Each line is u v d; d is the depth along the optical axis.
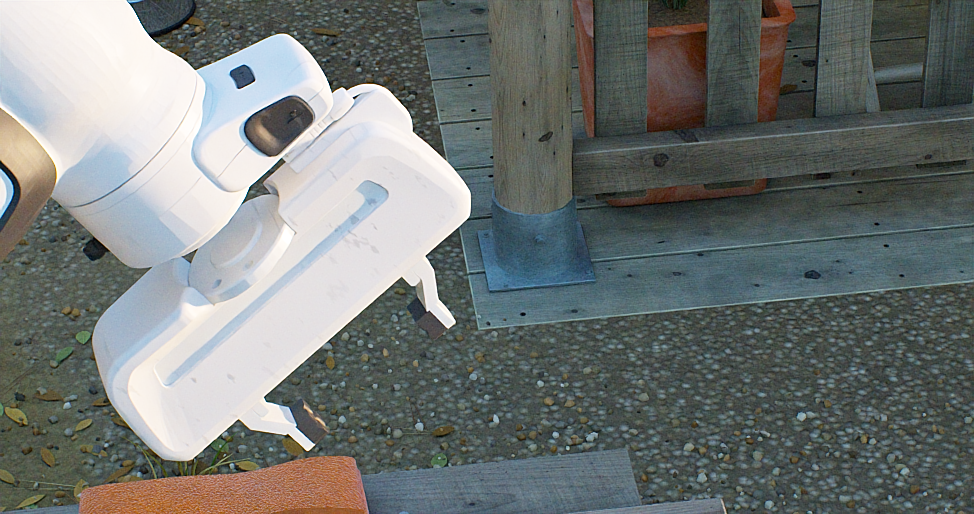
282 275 1.074
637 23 3.003
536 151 3.008
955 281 3.091
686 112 3.178
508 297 3.094
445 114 3.508
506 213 3.076
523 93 2.957
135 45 0.993
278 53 1.046
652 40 3.095
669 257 3.162
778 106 3.496
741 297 3.076
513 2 2.884
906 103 3.491
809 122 3.107
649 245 3.189
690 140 3.077
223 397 1.090
